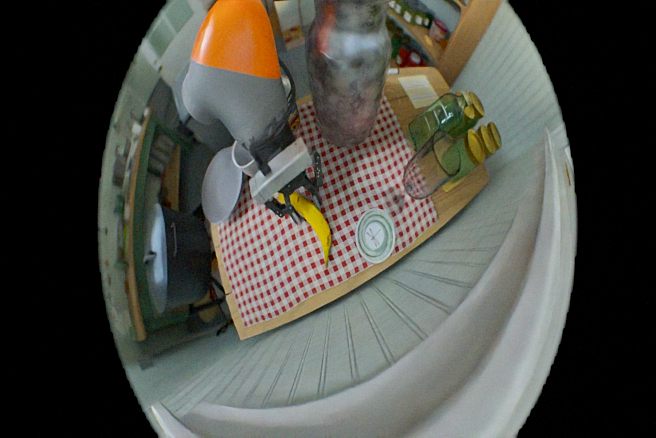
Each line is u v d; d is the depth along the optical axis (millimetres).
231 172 367
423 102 401
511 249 88
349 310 315
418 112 397
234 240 358
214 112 141
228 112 143
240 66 113
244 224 362
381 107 394
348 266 353
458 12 277
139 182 375
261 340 360
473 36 262
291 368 190
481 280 105
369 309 269
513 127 327
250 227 362
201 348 429
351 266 353
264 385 160
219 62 93
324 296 348
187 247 361
